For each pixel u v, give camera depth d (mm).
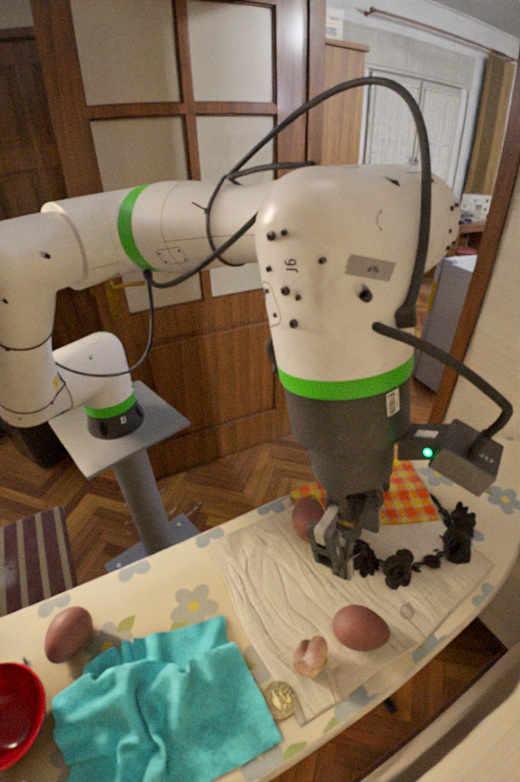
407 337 210
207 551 608
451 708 928
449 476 250
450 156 3619
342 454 268
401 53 2756
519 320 818
